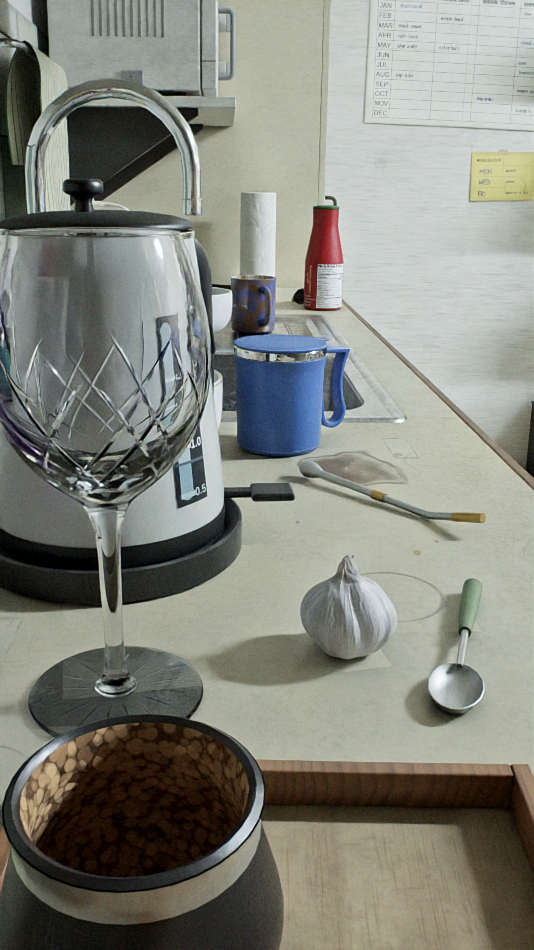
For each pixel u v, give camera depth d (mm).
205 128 1966
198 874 185
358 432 855
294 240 2063
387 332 2776
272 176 2010
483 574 543
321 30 1908
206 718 390
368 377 1087
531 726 387
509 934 270
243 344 756
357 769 324
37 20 1505
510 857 302
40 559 501
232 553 547
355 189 2620
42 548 498
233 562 554
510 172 2624
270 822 319
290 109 1962
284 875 294
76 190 478
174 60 1487
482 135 2584
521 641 462
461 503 666
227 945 195
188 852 258
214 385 714
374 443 819
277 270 2085
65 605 493
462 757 365
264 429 761
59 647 448
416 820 321
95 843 253
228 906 195
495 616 489
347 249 2680
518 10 2467
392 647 454
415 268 2711
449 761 363
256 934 203
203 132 1969
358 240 2673
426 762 362
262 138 1980
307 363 743
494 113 2560
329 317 1616
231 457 769
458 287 2739
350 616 421
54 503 487
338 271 1680
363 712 397
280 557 563
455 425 887
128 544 496
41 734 376
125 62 1484
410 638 464
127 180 1940
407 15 2458
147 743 239
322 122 1977
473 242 2693
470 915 277
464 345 2804
